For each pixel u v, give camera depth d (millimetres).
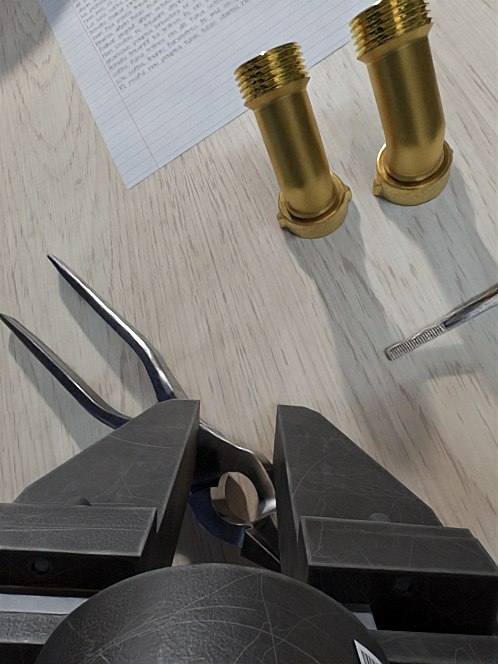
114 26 293
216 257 207
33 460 204
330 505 98
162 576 57
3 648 61
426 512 98
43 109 290
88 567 71
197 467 155
